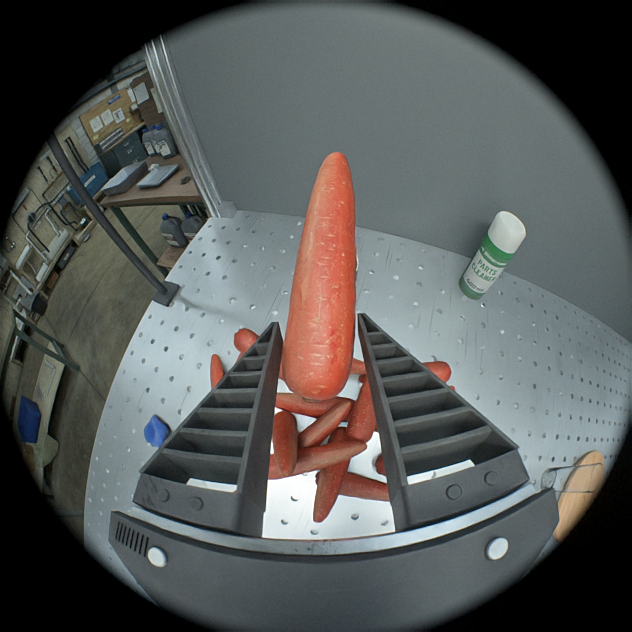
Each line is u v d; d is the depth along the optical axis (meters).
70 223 2.115
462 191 0.372
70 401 1.310
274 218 0.605
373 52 0.194
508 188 0.312
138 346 0.469
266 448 0.083
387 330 0.444
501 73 0.132
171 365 0.443
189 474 0.074
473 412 0.068
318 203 0.128
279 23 0.158
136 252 1.997
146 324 0.493
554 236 0.326
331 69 0.242
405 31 0.138
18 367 1.404
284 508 0.317
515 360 0.390
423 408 0.082
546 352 0.385
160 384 0.426
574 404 0.316
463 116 0.242
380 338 0.116
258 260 0.542
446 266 0.500
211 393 0.090
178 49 0.185
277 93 0.305
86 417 1.251
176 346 0.462
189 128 0.385
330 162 0.133
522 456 0.302
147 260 1.909
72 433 1.174
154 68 0.201
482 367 0.394
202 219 1.419
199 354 0.450
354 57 0.211
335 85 0.271
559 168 0.207
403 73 0.215
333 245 0.123
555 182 0.235
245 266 0.538
